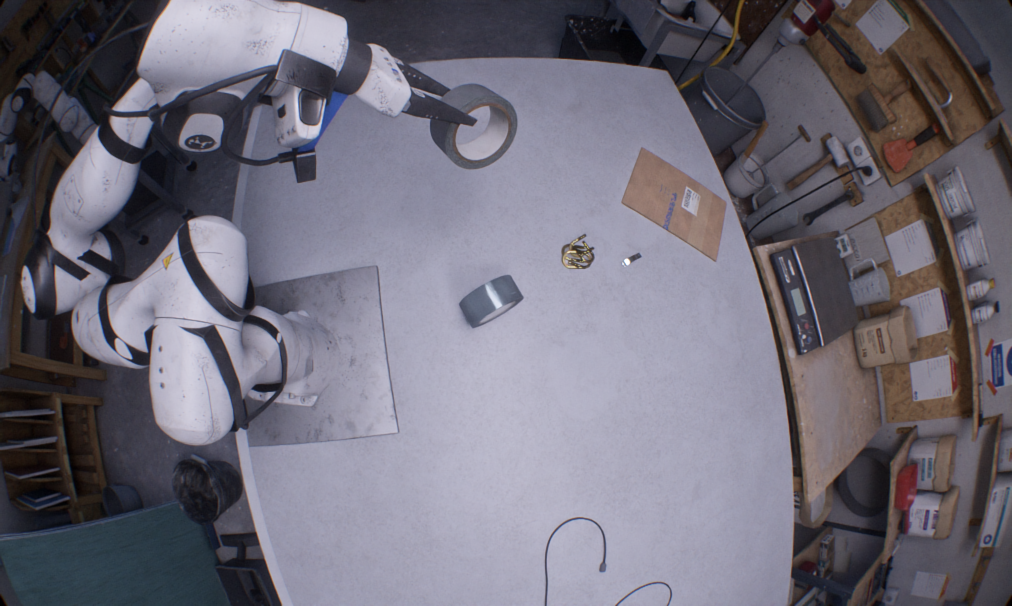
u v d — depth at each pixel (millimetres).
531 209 775
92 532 414
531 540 605
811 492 702
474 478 624
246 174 706
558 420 672
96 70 1016
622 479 658
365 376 628
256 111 753
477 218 752
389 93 283
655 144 884
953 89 277
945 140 384
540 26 2073
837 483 1004
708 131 1224
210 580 892
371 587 534
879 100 561
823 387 787
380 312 661
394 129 782
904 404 699
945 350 525
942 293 534
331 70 234
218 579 944
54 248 189
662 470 673
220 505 937
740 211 1323
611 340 727
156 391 229
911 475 538
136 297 249
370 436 603
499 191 775
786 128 1081
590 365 708
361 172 743
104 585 332
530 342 703
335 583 523
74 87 616
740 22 1050
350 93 288
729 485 681
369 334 648
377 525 573
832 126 859
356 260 693
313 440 583
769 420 736
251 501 540
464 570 572
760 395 748
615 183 827
